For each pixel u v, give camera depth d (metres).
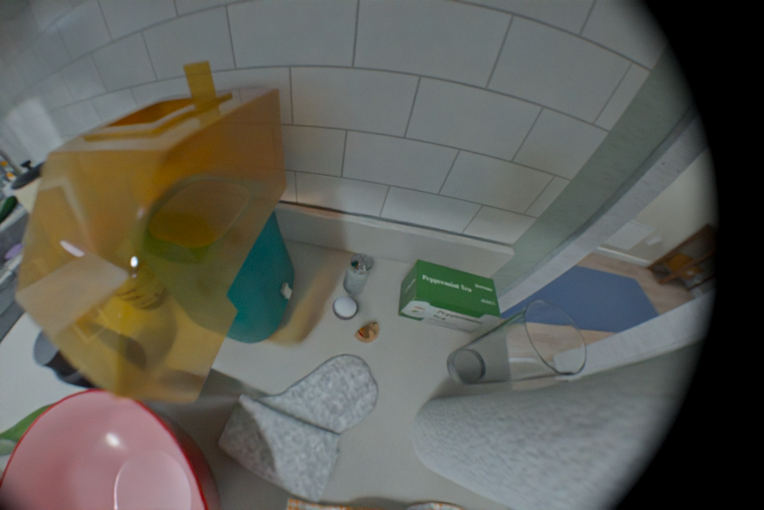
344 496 0.159
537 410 0.081
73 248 0.079
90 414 0.156
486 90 0.169
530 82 0.144
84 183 0.084
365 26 0.164
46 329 0.078
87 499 0.116
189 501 0.146
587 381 0.067
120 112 0.315
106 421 0.170
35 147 0.497
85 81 0.274
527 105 0.160
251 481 0.171
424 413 0.200
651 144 0.115
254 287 0.208
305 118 0.257
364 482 0.168
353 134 0.256
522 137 0.185
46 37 0.209
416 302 0.268
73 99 0.310
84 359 0.070
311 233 0.393
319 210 0.362
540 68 0.132
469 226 0.301
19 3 0.149
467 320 0.256
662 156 0.107
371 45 0.176
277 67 0.216
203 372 0.127
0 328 0.252
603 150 0.151
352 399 0.226
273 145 0.174
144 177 0.075
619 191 0.165
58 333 0.075
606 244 1.292
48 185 0.094
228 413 0.223
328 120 0.252
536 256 0.301
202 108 0.111
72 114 0.343
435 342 0.278
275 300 0.263
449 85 0.180
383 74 0.194
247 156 0.136
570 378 0.735
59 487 0.106
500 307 0.422
